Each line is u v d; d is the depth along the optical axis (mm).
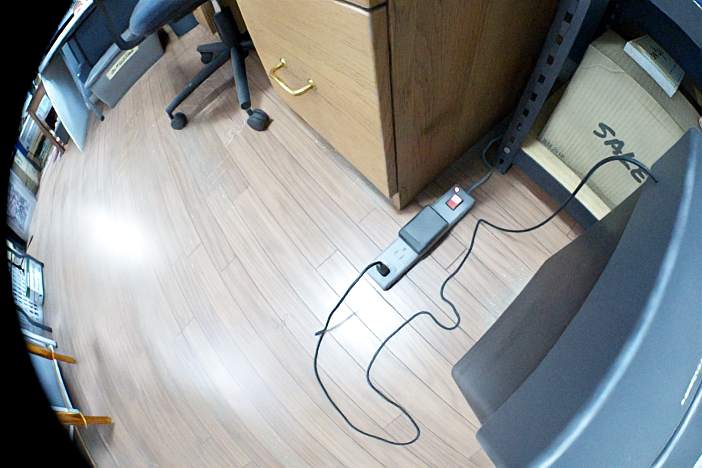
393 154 375
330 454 395
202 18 673
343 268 520
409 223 491
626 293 140
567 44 272
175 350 445
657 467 66
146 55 757
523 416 133
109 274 493
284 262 523
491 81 424
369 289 507
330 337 476
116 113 744
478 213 558
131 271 502
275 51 375
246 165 600
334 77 296
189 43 859
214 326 473
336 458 392
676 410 80
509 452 109
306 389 441
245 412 414
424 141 412
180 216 556
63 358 254
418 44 237
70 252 503
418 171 482
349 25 199
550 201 568
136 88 788
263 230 545
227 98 686
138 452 291
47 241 507
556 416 107
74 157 690
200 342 458
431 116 369
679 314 102
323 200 567
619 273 168
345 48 232
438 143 457
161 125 670
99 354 395
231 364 448
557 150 477
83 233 534
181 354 444
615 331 123
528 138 504
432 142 436
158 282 497
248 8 316
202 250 528
